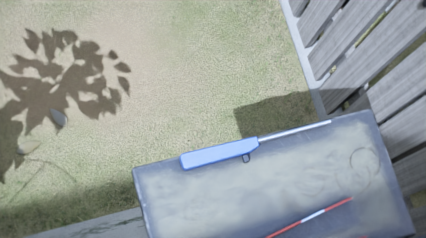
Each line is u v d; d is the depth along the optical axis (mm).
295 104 2002
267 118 1974
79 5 1986
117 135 1886
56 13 1967
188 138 1917
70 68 1923
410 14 1360
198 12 2042
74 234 1787
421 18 1324
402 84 1459
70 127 1872
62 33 1951
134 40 1979
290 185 1059
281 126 1974
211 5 2056
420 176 1481
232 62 2010
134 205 1835
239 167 1054
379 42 1517
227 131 1942
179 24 2020
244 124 1957
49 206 1798
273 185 1055
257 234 1027
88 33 1963
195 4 2048
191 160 1025
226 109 1962
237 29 2046
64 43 1943
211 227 1019
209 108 1955
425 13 1305
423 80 1371
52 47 1934
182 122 1929
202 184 1037
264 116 1974
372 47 1557
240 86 1991
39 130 1855
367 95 1642
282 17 2083
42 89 1890
